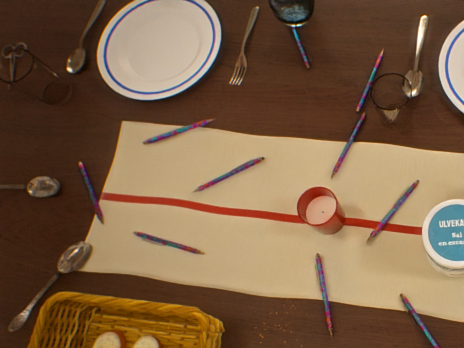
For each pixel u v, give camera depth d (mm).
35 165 818
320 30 859
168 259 751
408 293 710
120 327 719
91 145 822
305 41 854
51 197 798
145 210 779
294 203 765
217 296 730
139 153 810
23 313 740
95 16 893
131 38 874
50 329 733
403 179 764
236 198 774
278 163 787
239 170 779
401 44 838
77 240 773
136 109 837
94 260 760
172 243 749
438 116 792
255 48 857
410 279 716
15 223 789
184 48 862
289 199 767
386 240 736
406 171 767
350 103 811
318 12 870
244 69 846
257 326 712
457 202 629
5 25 912
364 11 864
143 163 804
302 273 730
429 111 796
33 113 850
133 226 772
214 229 761
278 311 716
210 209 772
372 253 732
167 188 788
